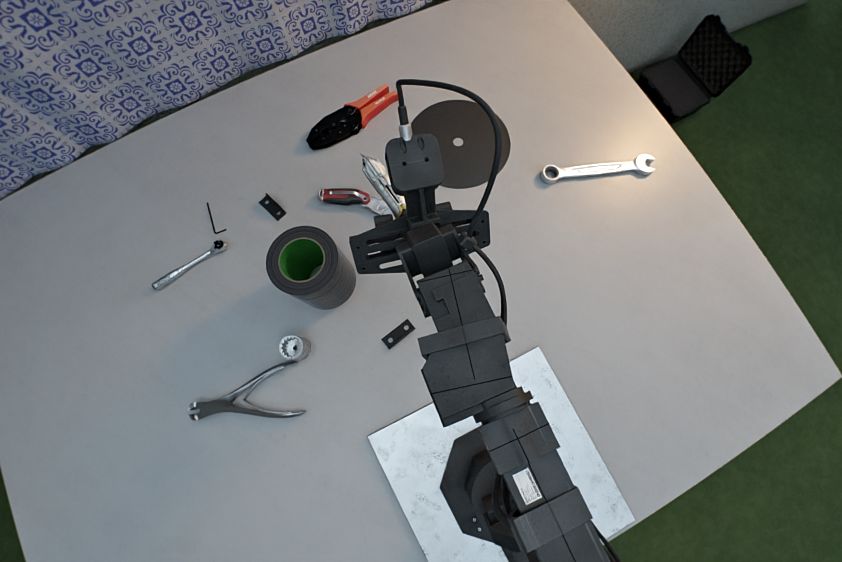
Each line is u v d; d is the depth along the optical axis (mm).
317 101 798
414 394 654
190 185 749
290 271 606
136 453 624
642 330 682
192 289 697
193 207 737
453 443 618
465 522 588
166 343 672
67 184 752
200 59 729
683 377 661
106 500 604
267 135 777
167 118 790
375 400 651
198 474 618
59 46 575
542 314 688
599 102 801
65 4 525
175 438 632
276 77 814
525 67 822
